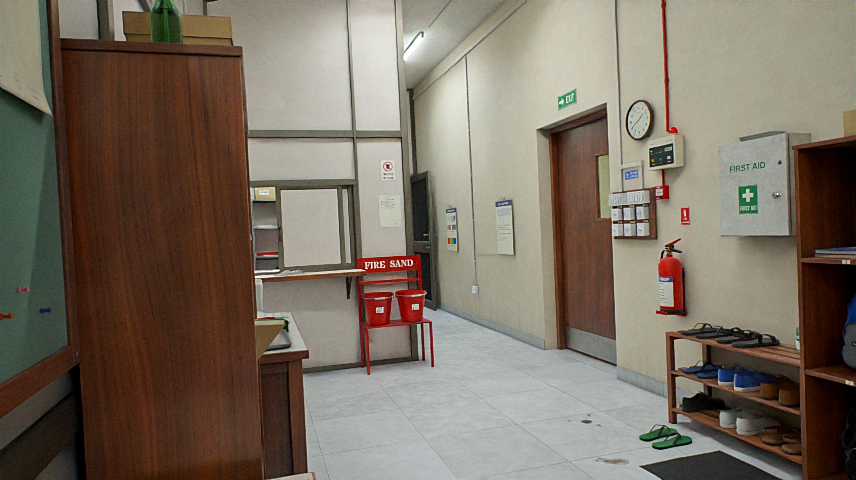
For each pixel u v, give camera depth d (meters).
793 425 2.933
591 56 4.483
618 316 4.321
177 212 1.100
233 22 4.816
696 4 3.414
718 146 3.110
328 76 5.049
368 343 4.832
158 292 1.092
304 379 4.791
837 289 2.444
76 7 1.288
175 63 1.096
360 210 5.144
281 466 2.160
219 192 1.121
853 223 2.466
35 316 0.853
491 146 6.446
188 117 1.104
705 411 3.256
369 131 5.135
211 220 1.118
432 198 8.688
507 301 6.248
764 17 2.972
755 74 3.043
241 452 1.138
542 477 2.729
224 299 1.126
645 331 4.026
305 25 4.987
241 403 1.137
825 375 2.307
